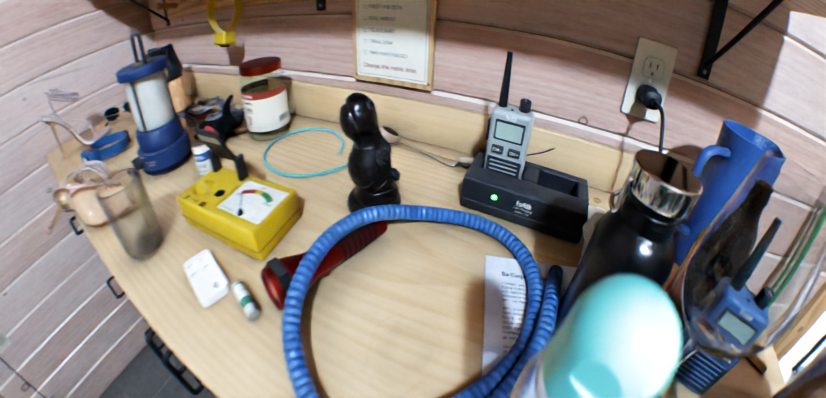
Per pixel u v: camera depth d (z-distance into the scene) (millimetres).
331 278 334
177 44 811
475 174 422
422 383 245
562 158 495
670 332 69
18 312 482
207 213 343
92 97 689
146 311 266
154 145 460
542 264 355
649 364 67
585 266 229
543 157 509
